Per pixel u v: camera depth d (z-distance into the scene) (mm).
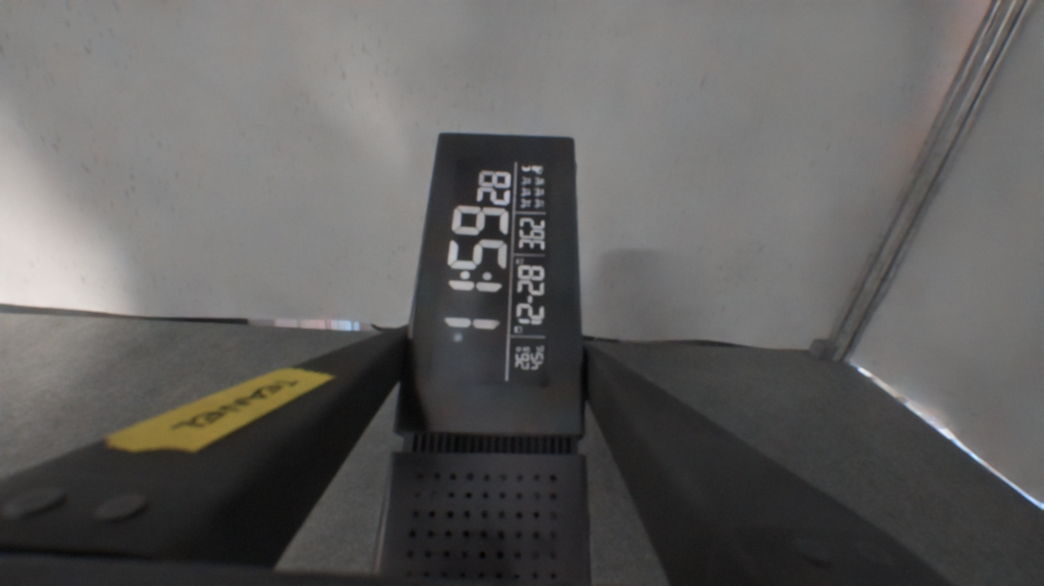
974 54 349
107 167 325
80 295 371
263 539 65
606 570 225
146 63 302
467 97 331
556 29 331
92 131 314
